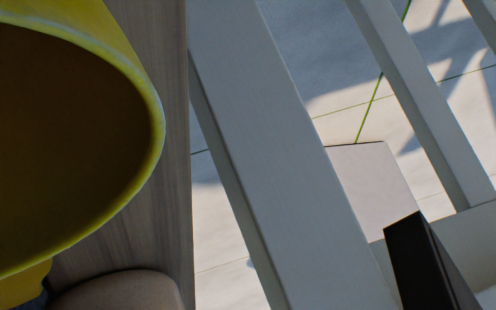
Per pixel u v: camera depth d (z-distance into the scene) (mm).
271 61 743
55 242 164
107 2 207
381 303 633
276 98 723
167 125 280
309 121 713
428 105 762
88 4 112
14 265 165
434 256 64
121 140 151
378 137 2629
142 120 138
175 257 412
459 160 734
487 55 2355
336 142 2534
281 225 661
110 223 340
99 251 365
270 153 694
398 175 2576
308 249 652
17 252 166
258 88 727
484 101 2689
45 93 166
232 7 772
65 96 163
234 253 3195
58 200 165
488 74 2489
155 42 232
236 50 746
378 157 2582
